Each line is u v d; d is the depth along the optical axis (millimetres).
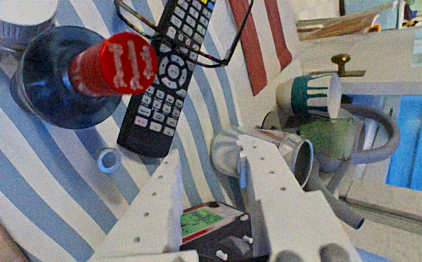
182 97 229
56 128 169
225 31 295
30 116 154
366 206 393
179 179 100
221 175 321
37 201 163
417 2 3188
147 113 202
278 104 409
